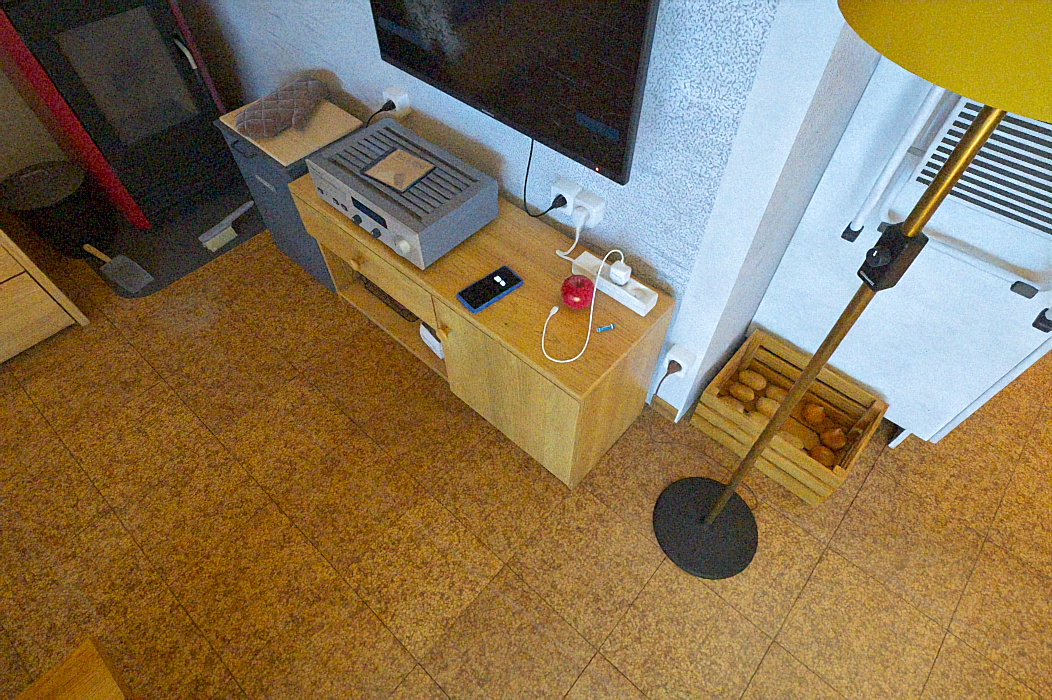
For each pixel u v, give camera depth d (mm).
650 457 1689
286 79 2126
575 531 1557
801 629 1416
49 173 2023
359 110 1906
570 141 1147
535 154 1450
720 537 1524
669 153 1174
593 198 1382
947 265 1289
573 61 1024
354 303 1939
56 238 2063
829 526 1570
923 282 1348
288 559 1510
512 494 1618
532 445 1562
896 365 1530
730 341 1693
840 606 1448
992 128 605
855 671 1364
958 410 1489
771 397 1765
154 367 1874
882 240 750
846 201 1353
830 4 833
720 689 1340
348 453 1692
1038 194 998
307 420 1758
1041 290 1147
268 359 1895
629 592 1464
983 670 1368
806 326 1649
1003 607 1452
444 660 1371
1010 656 1387
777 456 1561
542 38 1040
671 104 1103
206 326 1977
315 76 1967
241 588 1467
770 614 1436
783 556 1521
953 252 1214
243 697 1326
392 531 1555
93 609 1438
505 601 1450
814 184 1348
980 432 1746
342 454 1690
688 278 1351
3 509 1591
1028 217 1027
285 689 1336
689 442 1719
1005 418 1775
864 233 1371
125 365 1878
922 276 1341
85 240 2114
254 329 1970
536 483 1638
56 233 2044
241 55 2261
